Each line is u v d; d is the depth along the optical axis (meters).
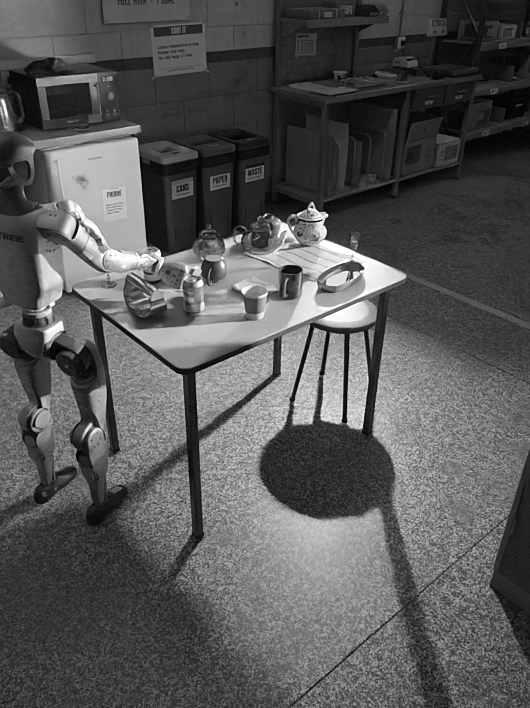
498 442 2.667
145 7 3.893
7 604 1.965
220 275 2.193
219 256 2.214
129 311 2.045
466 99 5.439
